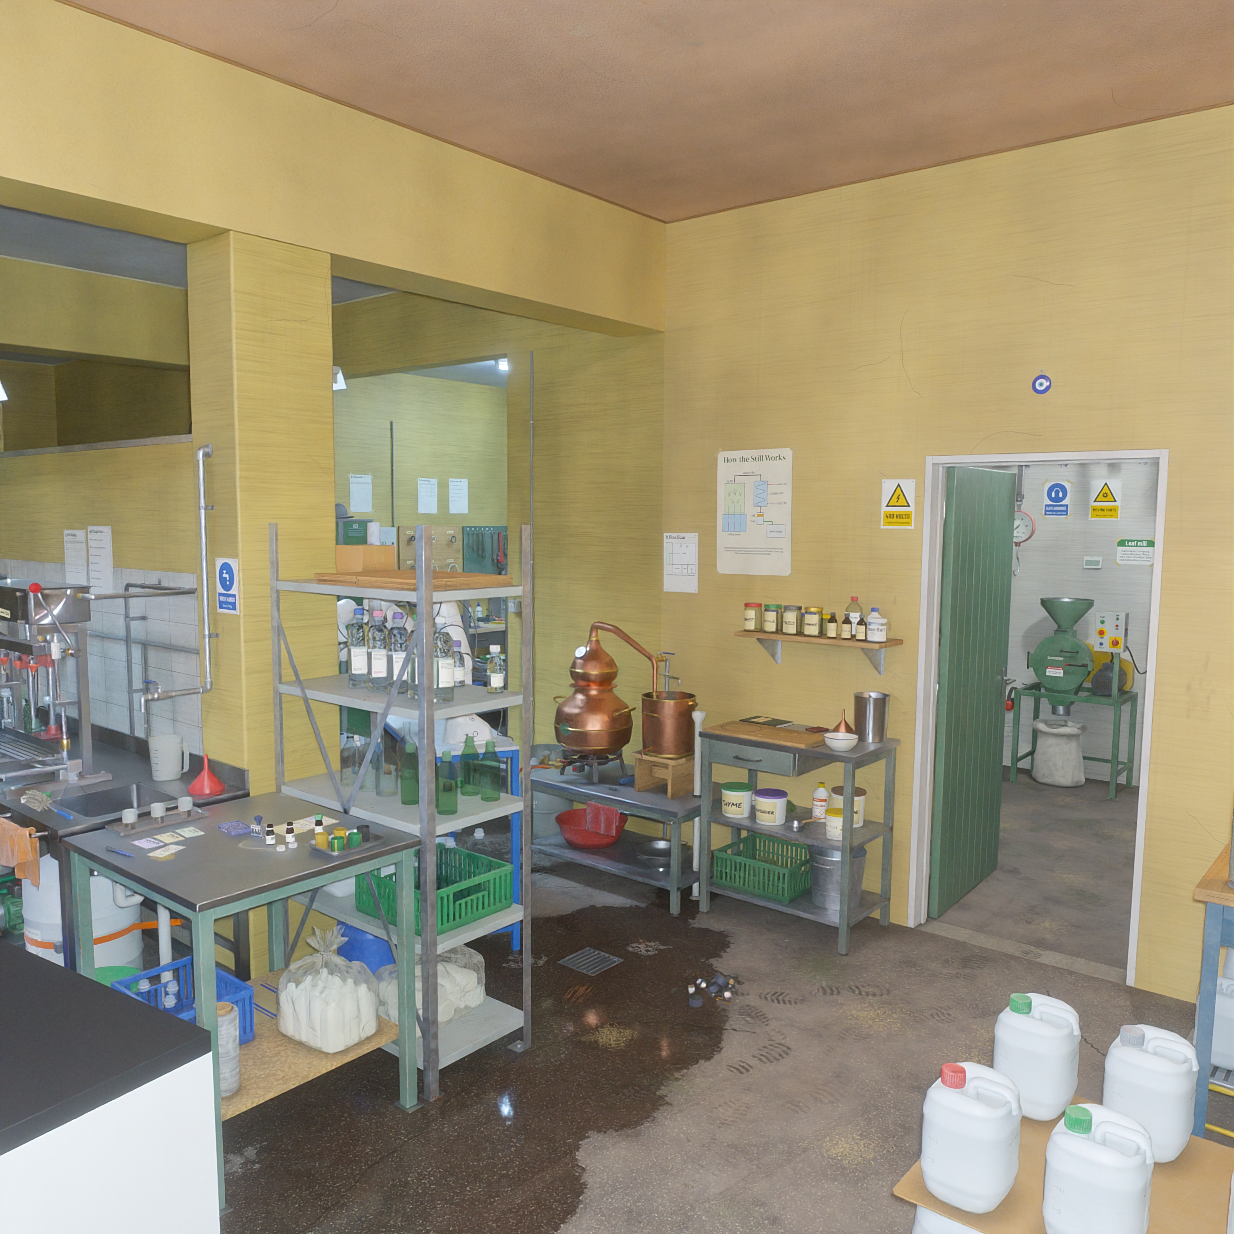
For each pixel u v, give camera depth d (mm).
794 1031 3676
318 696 3435
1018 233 4098
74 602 3550
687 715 4896
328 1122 3097
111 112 3076
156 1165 1693
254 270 3476
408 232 3959
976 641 4869
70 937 3133
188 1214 1752
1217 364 3692
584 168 4385
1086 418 3990
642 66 3381
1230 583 3719
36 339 5827
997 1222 1885
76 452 4529
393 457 8507
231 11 3016
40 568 4870
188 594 3788
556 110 3756
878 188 4456
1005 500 5071
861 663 4681
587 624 5723
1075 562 7272
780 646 4941
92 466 4438
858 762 4276
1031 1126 2188
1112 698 6713
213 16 3047
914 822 4575
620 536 5525
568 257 4654
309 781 3672
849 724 4743
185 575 3994
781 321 4808
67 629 3508
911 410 4440
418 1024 3222
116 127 3090
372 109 3754
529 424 5890
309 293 3646
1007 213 4119
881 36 3150
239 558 3517
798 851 4968
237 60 3346
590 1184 2819
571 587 5778
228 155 3373
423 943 3173
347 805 3373
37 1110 1524
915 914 4621
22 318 5761
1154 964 3980
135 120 3132
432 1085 3213
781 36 3158
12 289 5710
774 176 4467
